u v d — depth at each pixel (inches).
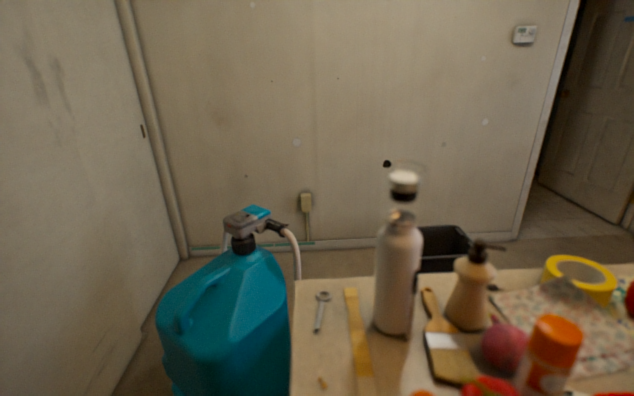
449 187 90.62
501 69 77.94
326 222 94.11
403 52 75.70
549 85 79.88
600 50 105.29
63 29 52.80
